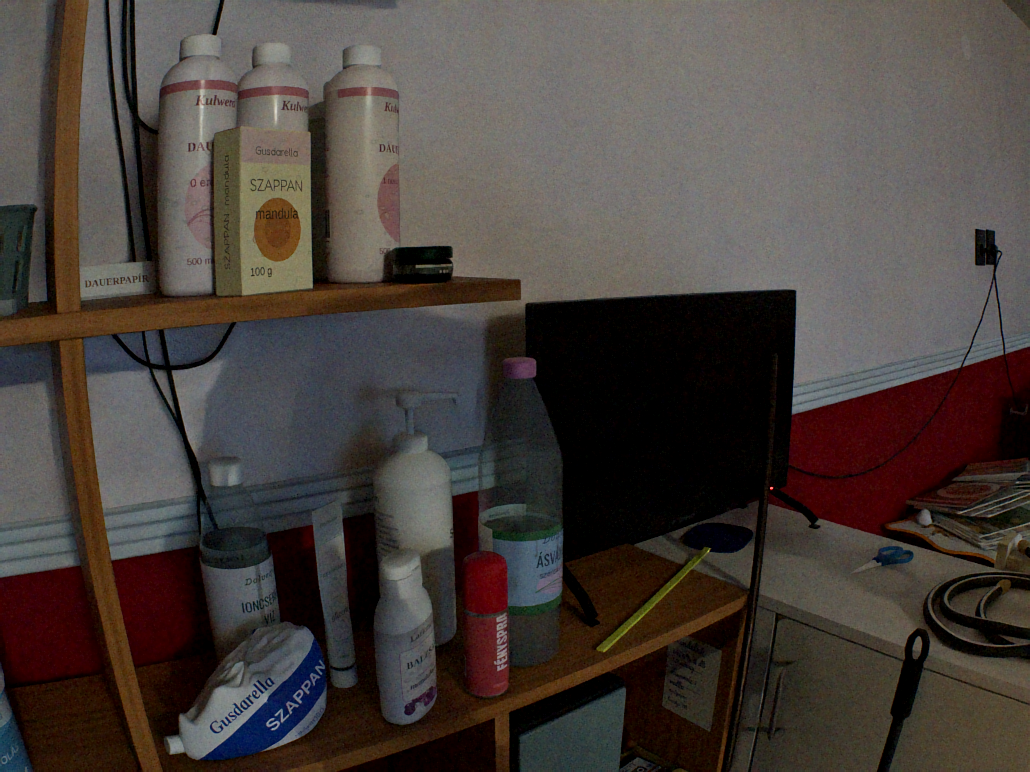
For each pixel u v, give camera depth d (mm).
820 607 888
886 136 1527
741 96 1218
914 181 1627
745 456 1148
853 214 1462
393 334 919
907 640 703
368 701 732
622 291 1113
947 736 705
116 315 492
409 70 879
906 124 1586
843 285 1464
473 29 918
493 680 735
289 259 582
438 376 961
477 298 656
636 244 1118
